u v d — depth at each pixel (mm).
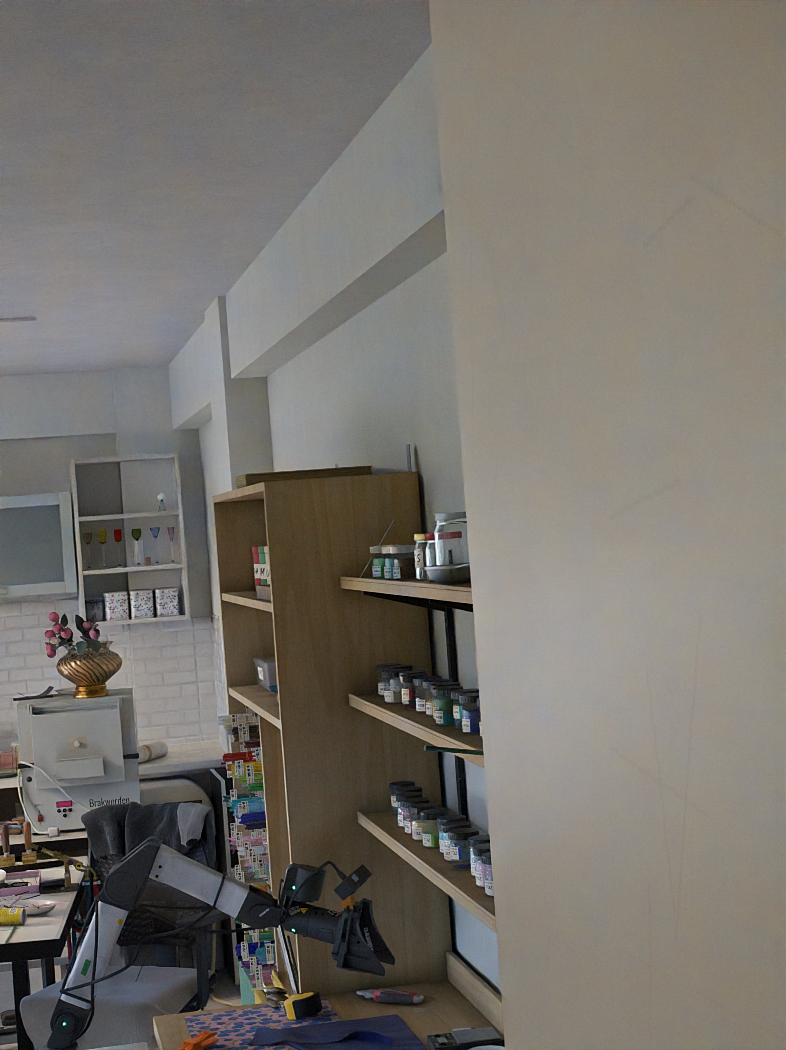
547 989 173
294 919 3295
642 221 136
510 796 180
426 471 3733
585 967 161
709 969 134
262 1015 3579
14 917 5326
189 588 8146
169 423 8140
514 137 164
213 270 5322
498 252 171
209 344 6228
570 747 161
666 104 130
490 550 181
